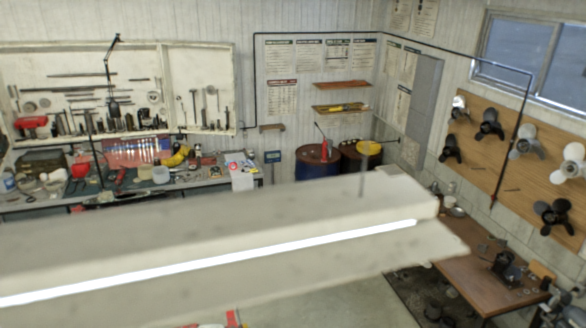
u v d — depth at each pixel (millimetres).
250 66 4231
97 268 522
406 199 693
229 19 3937
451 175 3673
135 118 4031
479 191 3340
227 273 563
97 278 529
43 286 507
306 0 4111
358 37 4503
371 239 649
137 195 3367
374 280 3909
